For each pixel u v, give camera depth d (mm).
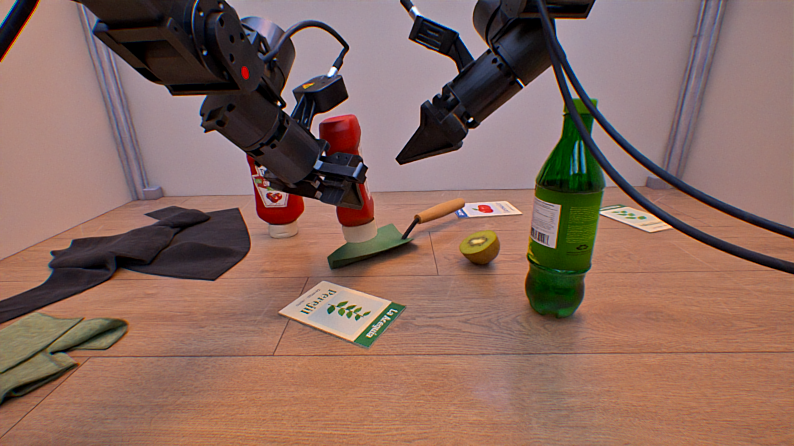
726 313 400
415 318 407
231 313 427
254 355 359
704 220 652
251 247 599
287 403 304
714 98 734
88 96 752
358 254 554
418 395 308
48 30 668
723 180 718
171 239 592
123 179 843
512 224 660
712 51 732
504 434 272
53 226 670
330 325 395
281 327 399
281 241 618
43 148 654
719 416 281
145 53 255
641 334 372
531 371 329
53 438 280
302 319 407
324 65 784
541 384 315
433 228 653
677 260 516
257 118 324
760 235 586
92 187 757
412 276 495
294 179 385
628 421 279
